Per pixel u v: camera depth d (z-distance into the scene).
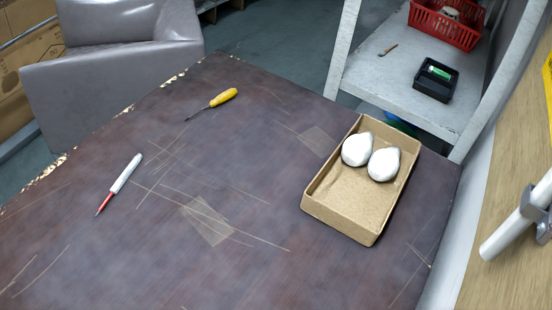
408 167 0.688
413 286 0.520
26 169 1.591
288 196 0.618
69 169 0.602
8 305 0.410
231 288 0.495
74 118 1.214
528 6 0.484
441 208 0.633
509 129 0.475
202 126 0.714
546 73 0.375
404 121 1.290
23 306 0.416
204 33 2.632
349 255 0.551
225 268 0.515
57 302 0.435
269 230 0.568
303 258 0.540
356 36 2.863
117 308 0.449
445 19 1.004
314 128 0.744
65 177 0.589
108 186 0.589
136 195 0.584
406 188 0.658
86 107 1.198
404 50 0.975
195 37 1.197
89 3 1.449
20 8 1.436
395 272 0.536
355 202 0.619
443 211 0.628
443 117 0.777
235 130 0.715
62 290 0.450
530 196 0.232
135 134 0.679
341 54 0.785
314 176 0.655
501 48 0.964
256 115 0.753
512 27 0.875
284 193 0.622
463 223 0.567
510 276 0.251
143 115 0.718
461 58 1.004
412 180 0.674
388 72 0.877
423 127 0.780
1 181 1.514
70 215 0.538
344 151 0.644
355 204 0.616
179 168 0.634
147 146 0.662
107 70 1.123
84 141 0.652
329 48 2.662
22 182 1.533
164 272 0.498
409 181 0.671
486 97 0.642
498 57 0.964
